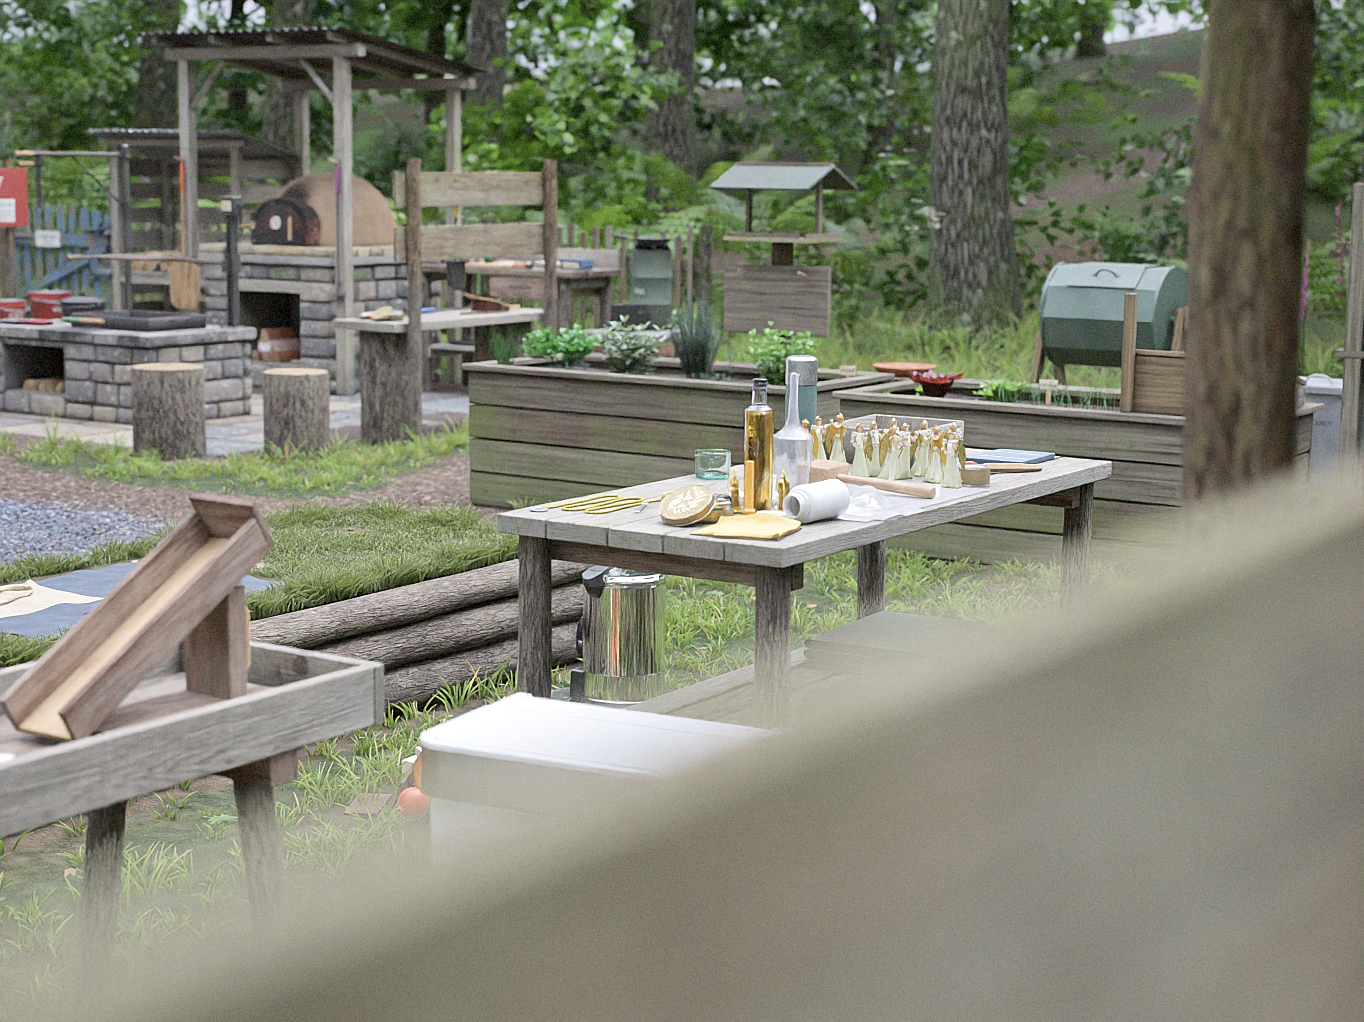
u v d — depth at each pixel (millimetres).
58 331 12503
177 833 4947
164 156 16005
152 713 3422
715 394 8921
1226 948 422
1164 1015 396
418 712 5925
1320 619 466
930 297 16701
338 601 5887
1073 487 5556
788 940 289
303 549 6387
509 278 13779
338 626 5742
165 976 200
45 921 4370
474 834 239
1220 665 418
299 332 14792
